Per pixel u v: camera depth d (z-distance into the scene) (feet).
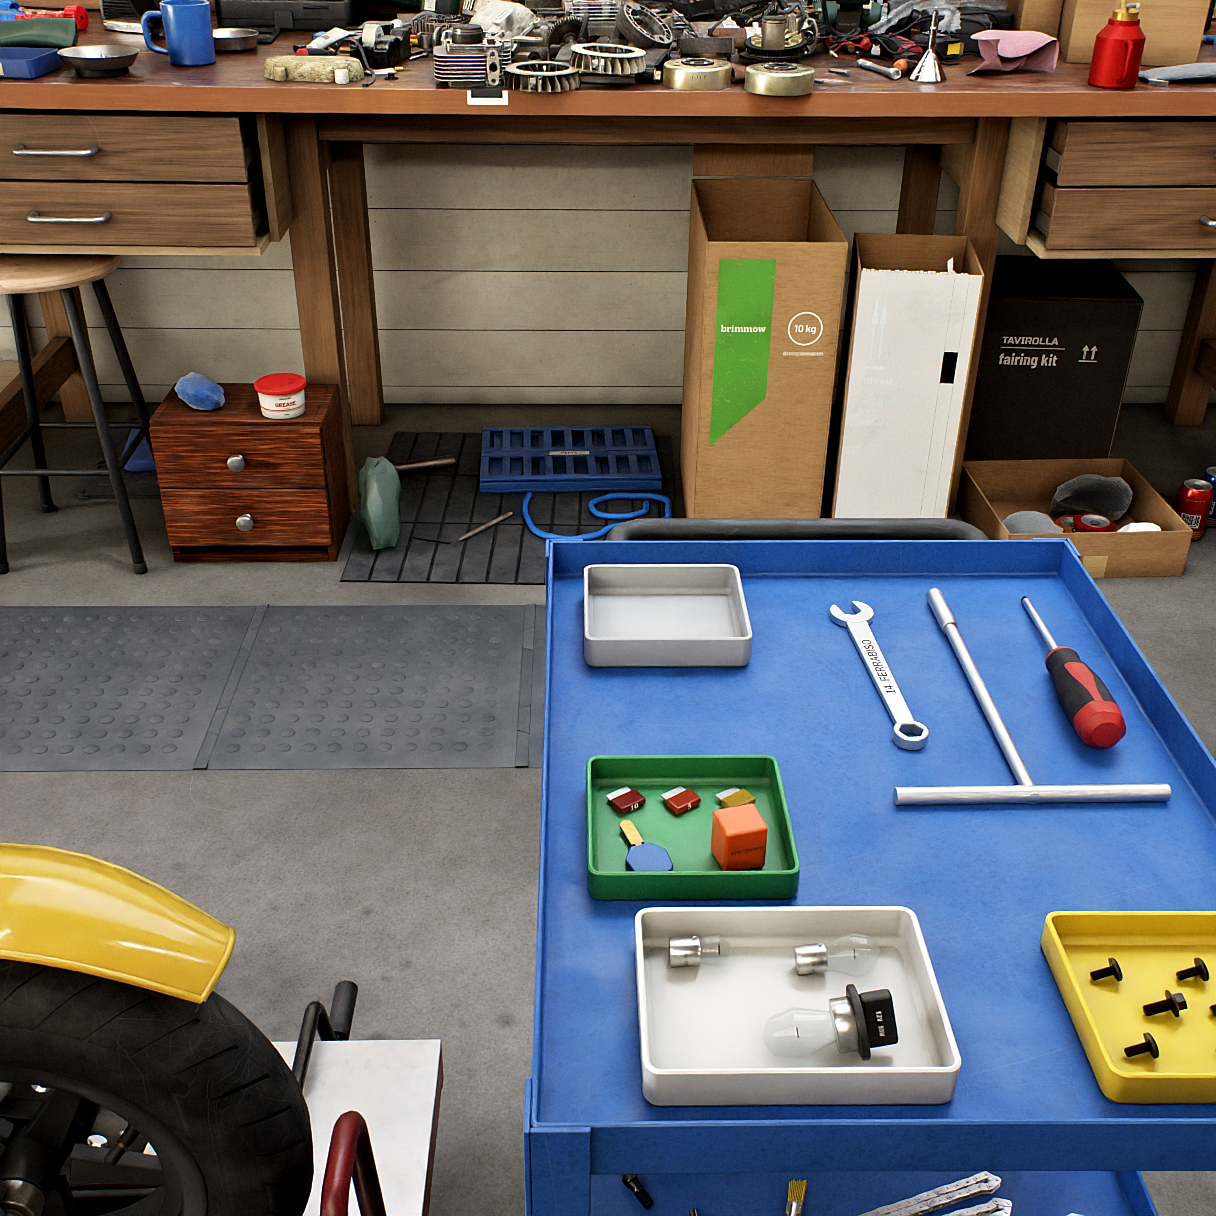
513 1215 4.785
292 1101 3.422
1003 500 9.689
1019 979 2.366
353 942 5.907
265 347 10.872
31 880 3.033
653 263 10.595
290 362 10.940
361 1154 3.749
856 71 7.794
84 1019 3.118
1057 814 2.752
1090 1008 2.299
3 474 8.392
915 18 8.923
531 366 11.000
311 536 8.686
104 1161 3.366
